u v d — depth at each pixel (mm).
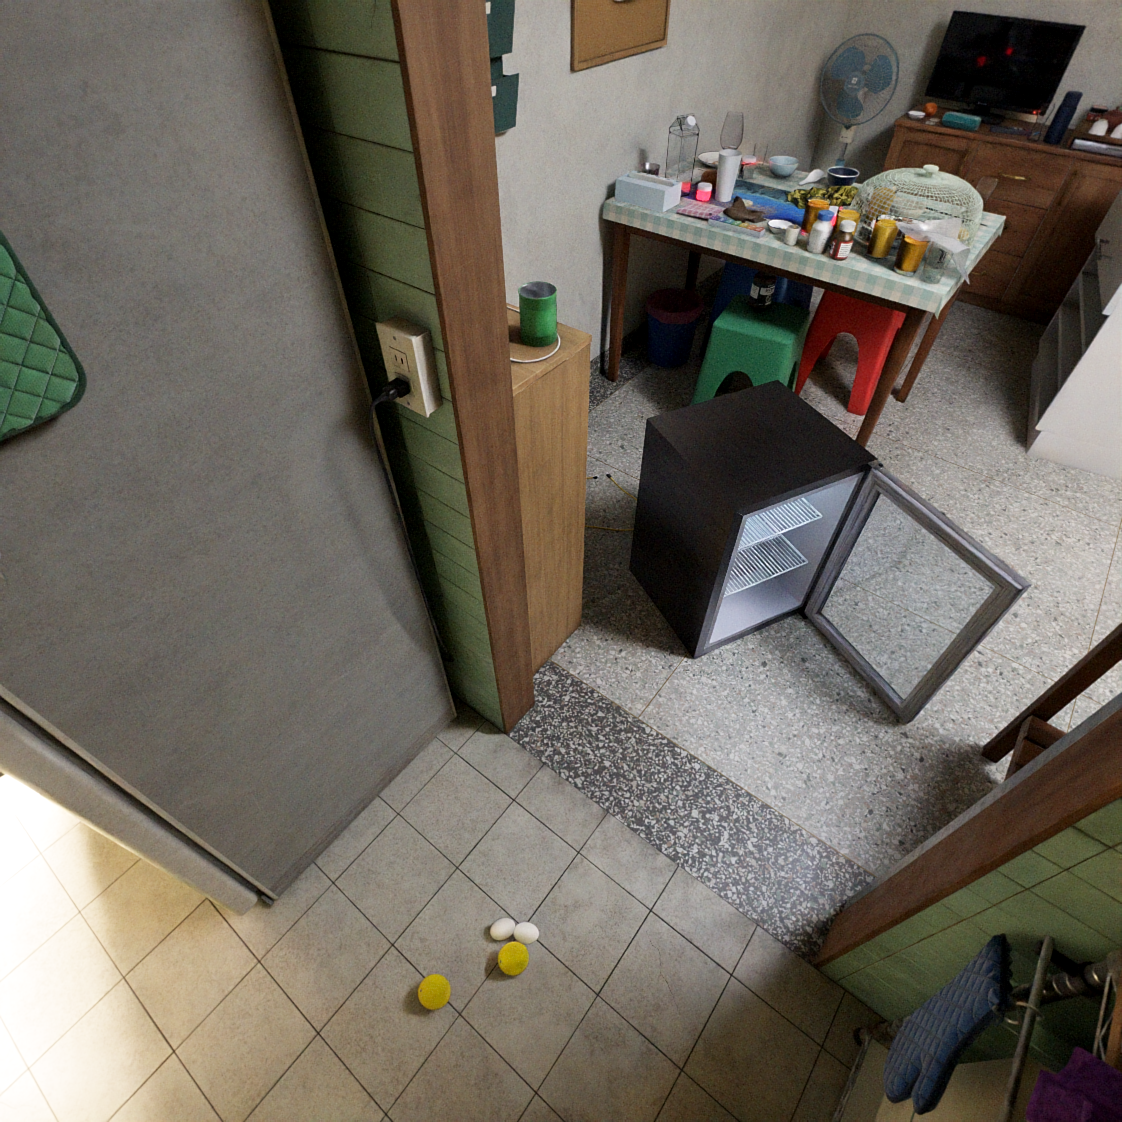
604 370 2898
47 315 560
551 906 1421
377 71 640
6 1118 1173
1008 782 888
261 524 895
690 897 1430
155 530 771
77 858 1494
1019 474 2393
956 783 1598
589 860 1486
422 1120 1175
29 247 550
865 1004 1292
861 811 1555
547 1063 1232
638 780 1614
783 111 3119
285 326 783
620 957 1354
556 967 1341
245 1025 1275
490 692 1576
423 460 1075
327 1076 1220
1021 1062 645
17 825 1546
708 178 2292
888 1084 869
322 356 846
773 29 2688
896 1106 1030
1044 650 1862
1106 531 2188
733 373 2681
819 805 1566
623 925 1394
